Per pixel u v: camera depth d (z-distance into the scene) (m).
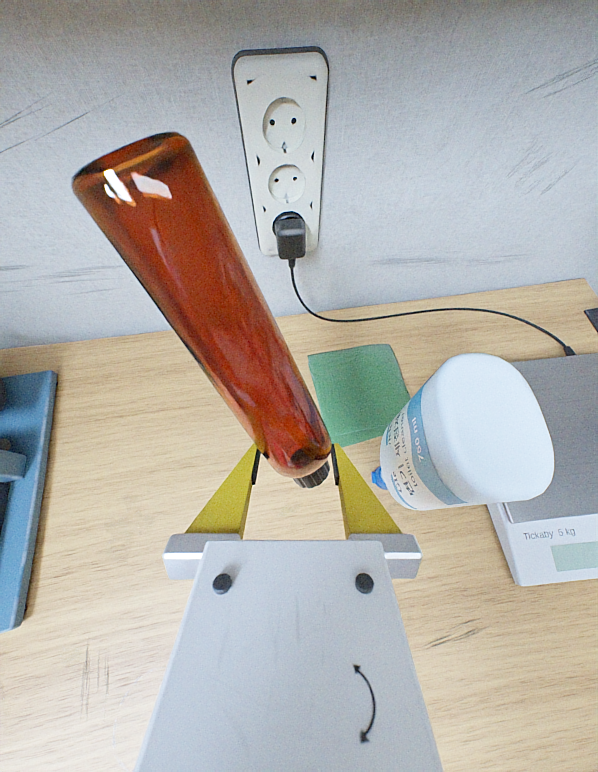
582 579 0.337
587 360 0.418
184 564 0.128
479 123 0.299
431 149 0.311
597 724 0.305
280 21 0.221
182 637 0.085
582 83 0.288
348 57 0.242
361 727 0.071
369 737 0.070
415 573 0.134
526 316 0.496
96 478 0.386
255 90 0.242
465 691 0.311
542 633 0.331
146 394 0.432
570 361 0.417
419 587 0.344
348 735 0.070
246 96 0.244
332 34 0.231
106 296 0.416
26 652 0.320
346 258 0.422
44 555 0.353
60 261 0.360
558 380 0.405
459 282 0.509
